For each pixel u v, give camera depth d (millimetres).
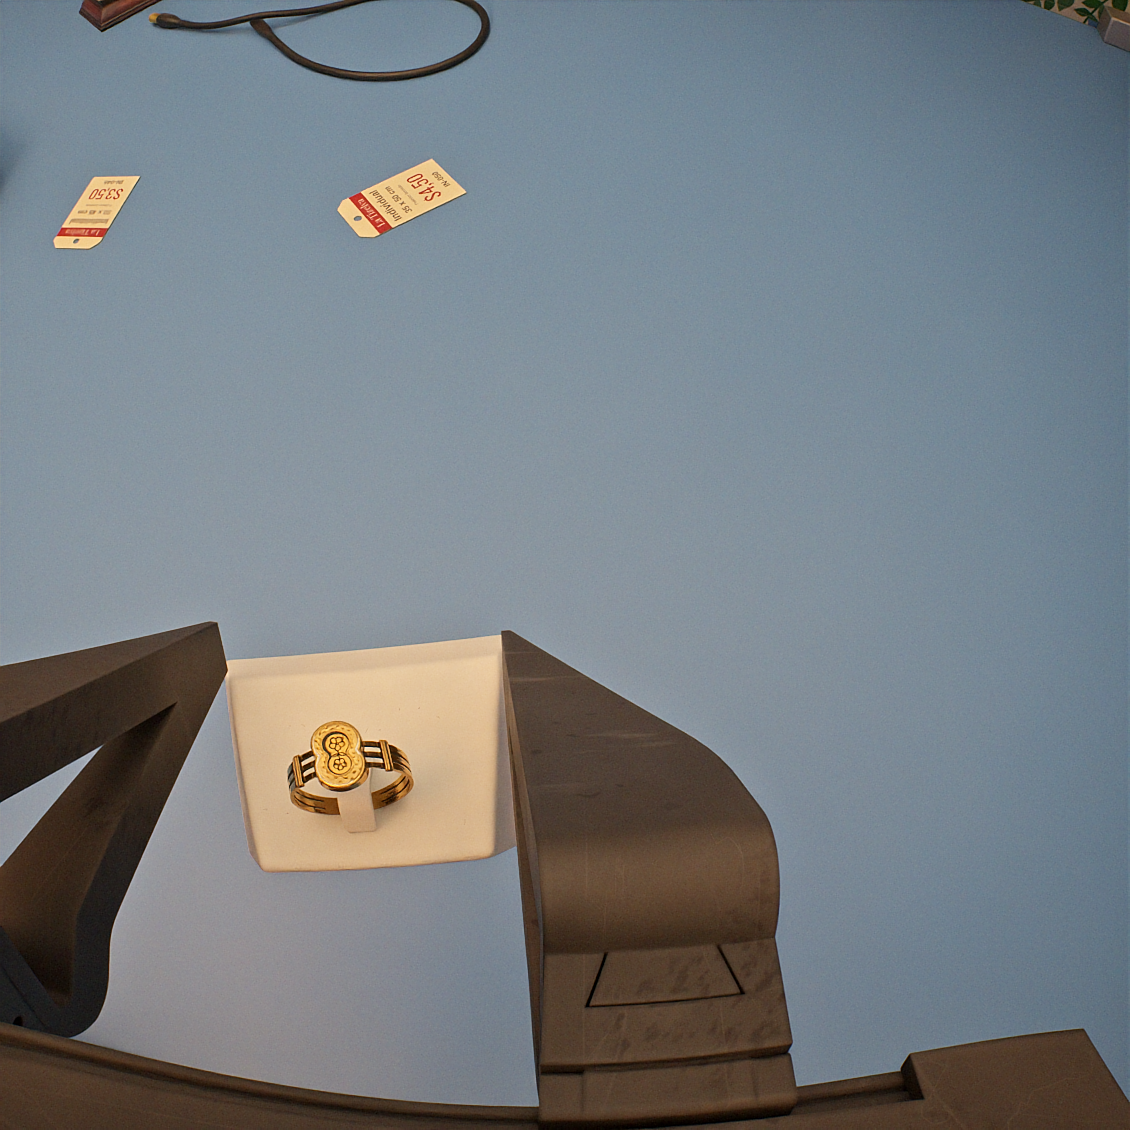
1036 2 600
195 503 356
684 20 553
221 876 267
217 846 273
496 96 505
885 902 247
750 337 393
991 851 251
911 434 359
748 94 501
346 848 122
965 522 333
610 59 525
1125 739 266
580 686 107
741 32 544
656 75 513
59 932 88
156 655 120
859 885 253
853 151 469
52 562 341
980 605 311
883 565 325
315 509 352
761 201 445
